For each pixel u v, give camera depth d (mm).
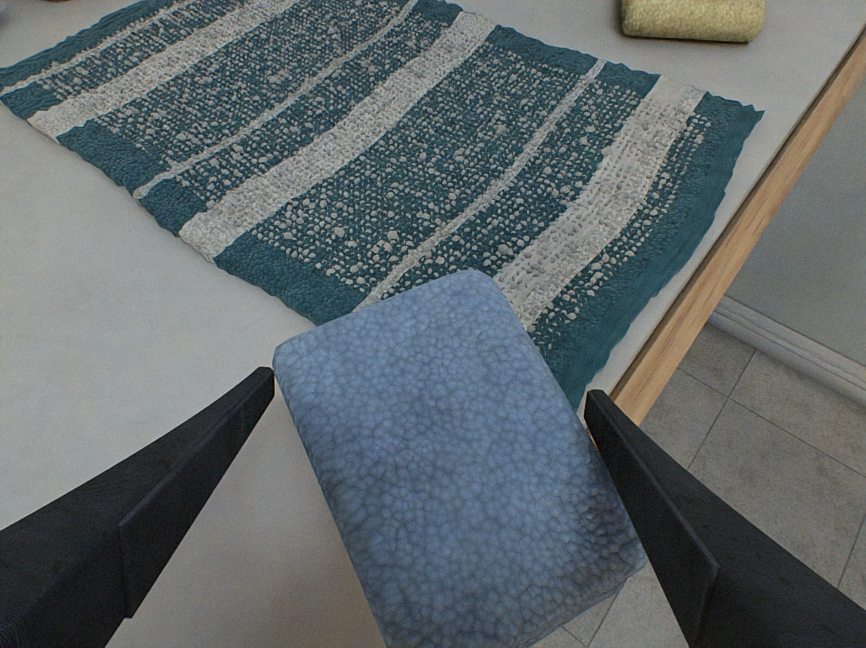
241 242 308
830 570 1041
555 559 130
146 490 95
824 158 941
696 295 287
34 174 351
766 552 89
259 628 210
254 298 294
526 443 141
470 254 301
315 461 141
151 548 95
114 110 377
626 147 347
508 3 450
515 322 162
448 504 133
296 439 251
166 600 216
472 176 335
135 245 317
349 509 133
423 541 130
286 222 317
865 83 834
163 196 331
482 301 161
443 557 128
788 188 330
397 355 151
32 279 305
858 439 1177
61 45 418
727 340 1317
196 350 278
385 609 125
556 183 329
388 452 138
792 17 427
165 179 337
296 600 215
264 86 387
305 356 149
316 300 285
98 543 82
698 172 330
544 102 373
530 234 309
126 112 373
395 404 144
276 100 380
